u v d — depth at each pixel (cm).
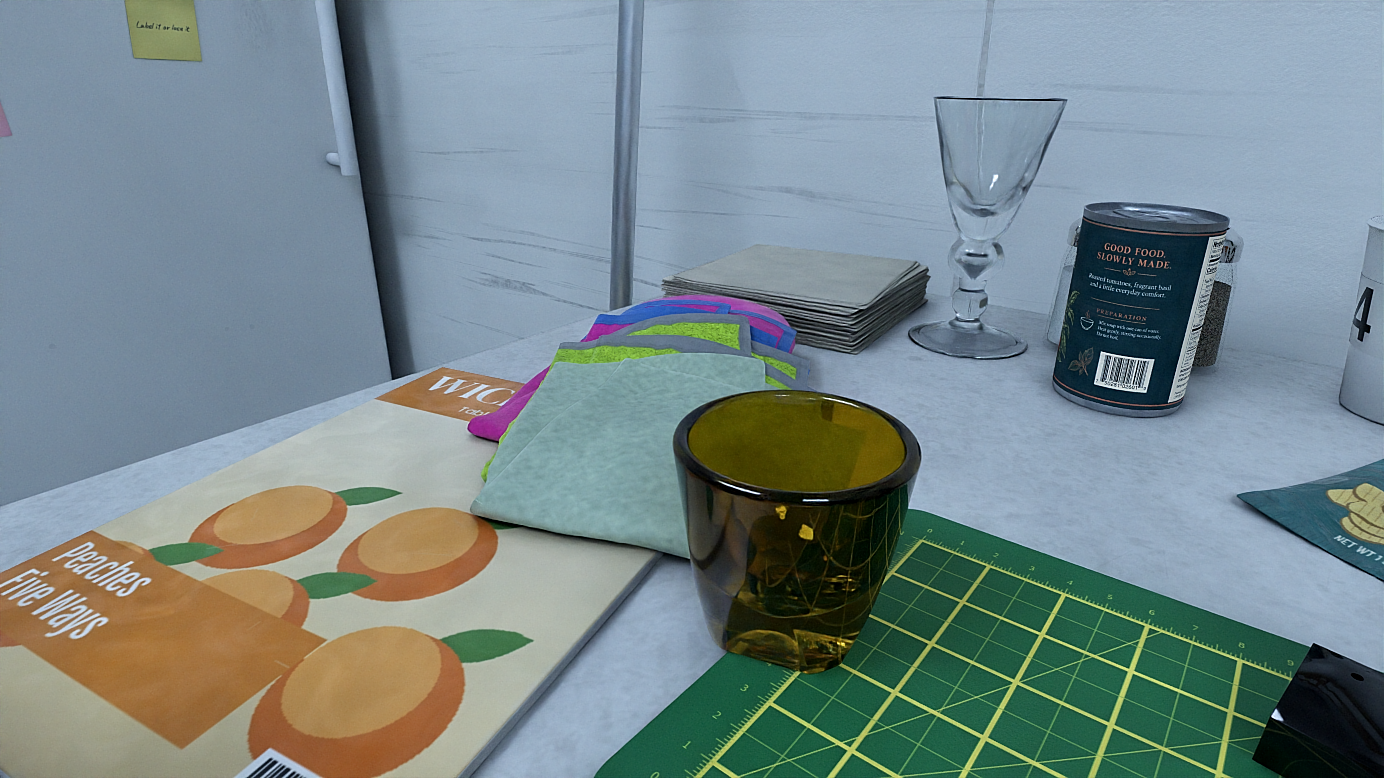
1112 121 51.7
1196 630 22.7
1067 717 19.6
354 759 18.3
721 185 75.4
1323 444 35.1
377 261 126.5
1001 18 54.3
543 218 94.9
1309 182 45.5
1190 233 34.4
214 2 91.1
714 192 76.2
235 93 95.5
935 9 57.2
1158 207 39.8
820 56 64.4
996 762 18.4
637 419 32.9
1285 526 28.2
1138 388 37.5
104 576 25.2
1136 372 37.2
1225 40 46.2
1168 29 48.0
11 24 76.8
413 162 110.5
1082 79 52.1
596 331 42.5
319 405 40.2
